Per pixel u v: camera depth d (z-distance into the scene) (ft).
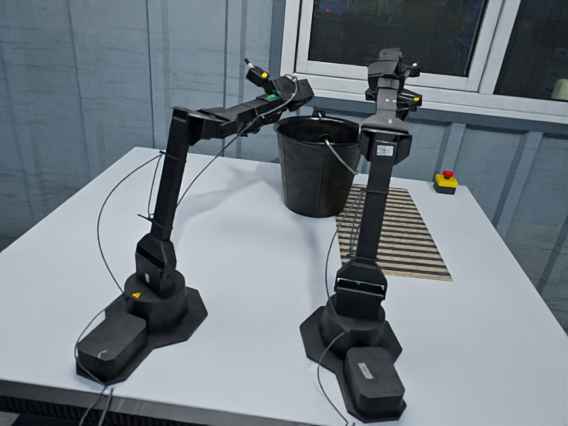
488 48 5.336
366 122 2.898
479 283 3.831
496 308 3.535
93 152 6.314
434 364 2.929
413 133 5.904
